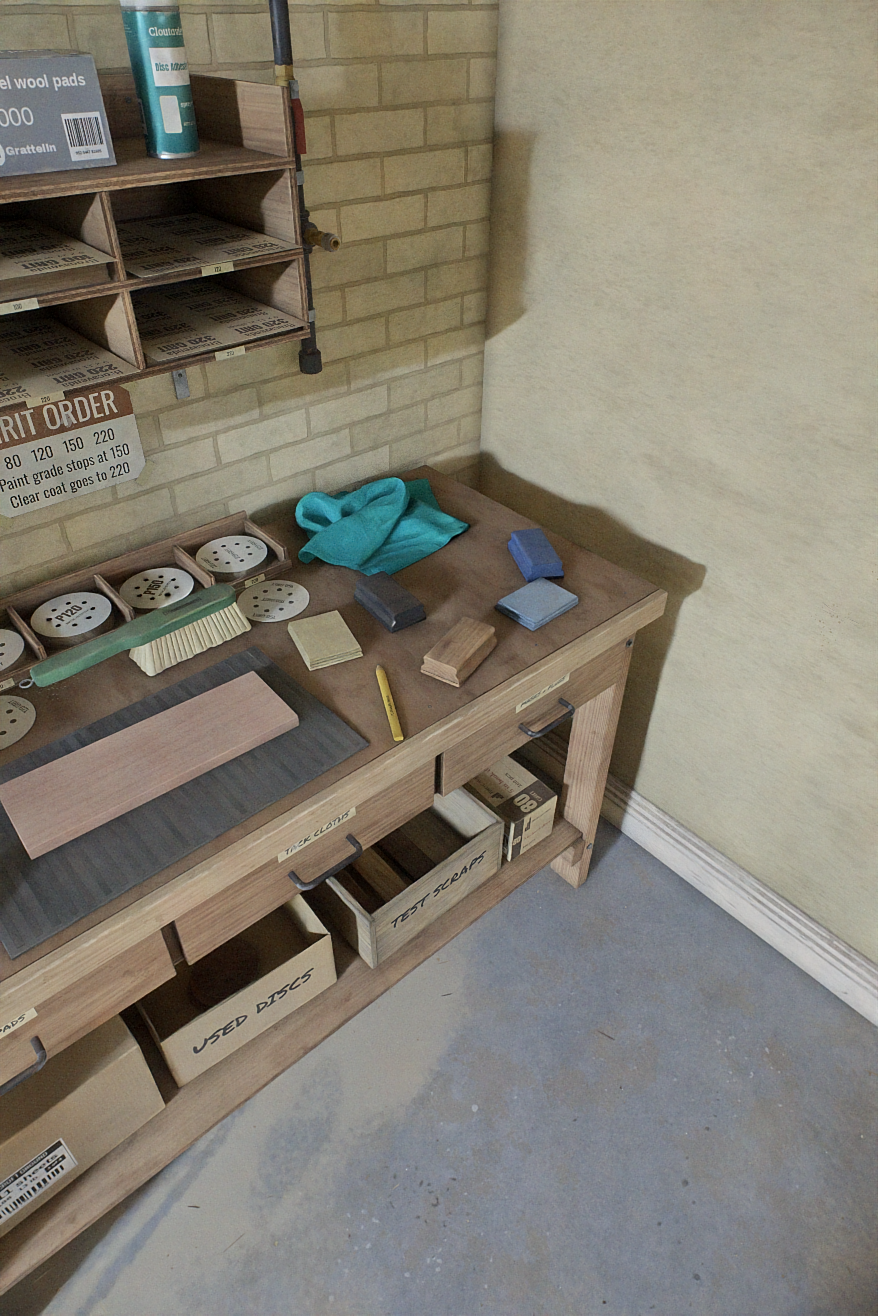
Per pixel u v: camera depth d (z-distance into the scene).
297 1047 1.503
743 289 1.342
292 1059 1.486
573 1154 1.557
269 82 1.273
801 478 1.401
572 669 1.368
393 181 1.496
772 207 1.256
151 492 1.476
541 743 2.274
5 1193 1.226
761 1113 1.616
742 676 1.673
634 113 1.360
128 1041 1.289
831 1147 1.569
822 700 1.552
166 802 1.075
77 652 1.202
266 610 1.412
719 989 1.817
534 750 2.313
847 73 1.112
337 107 1.362
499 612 1.416
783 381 1.355
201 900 1.016
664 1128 1.594
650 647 1.837
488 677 1.282
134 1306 1.373
